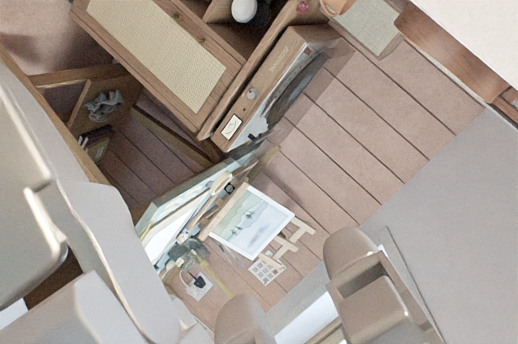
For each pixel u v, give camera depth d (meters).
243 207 1.640
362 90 1.571
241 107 1.314
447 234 1.408
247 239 1.713
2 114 0.060
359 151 1.643
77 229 0.056
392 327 0.130
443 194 1.464
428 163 1.551
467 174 1.412
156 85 1.399
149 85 1.410
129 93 1.765
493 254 1.267
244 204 1.633
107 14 1.392
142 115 1.858
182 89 1.362
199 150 1.822
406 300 0.141
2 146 0.058
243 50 1.289
